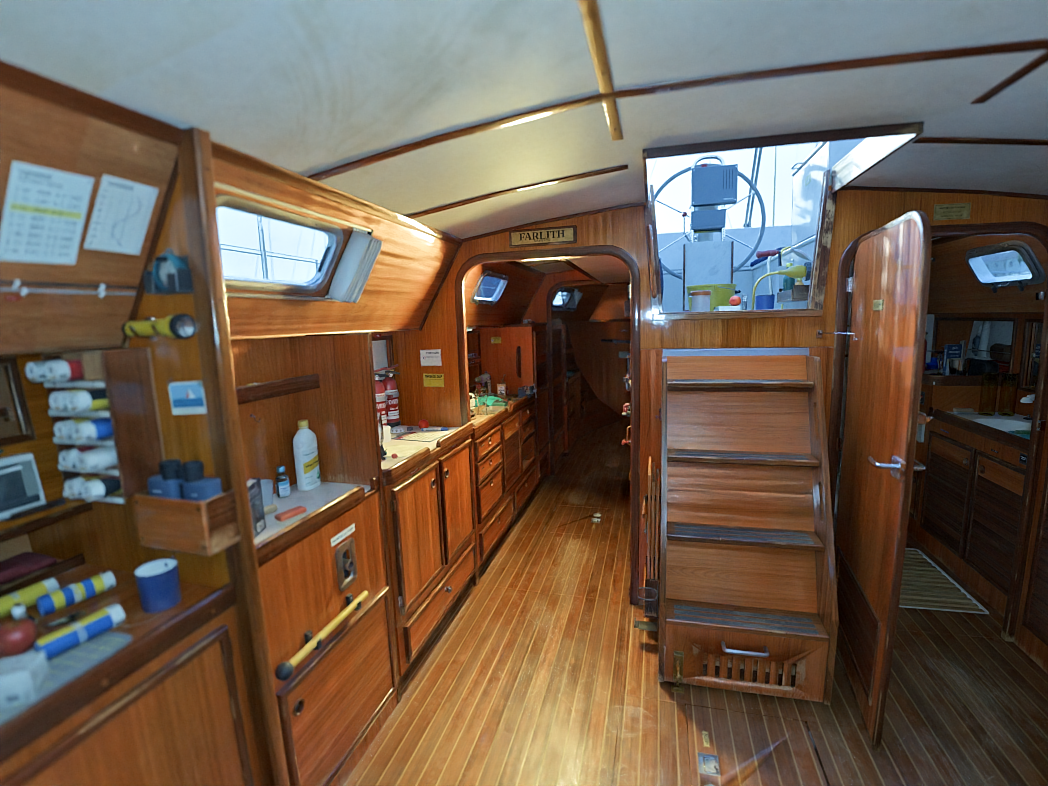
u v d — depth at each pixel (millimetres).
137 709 883
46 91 729
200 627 1012
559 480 4377
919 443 2948
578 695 1842
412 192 1592
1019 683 1761
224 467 1054
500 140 1280
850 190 1929
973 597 2333
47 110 747
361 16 728
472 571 2544
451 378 2520
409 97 994
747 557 1928
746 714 1714
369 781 1500
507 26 801
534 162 1482
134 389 1039
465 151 1325
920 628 2127
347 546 1513
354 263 1621
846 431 2000
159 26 672
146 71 763
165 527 1018
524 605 2456
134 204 950
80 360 1007
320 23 730
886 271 1570
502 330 3871
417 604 1979
